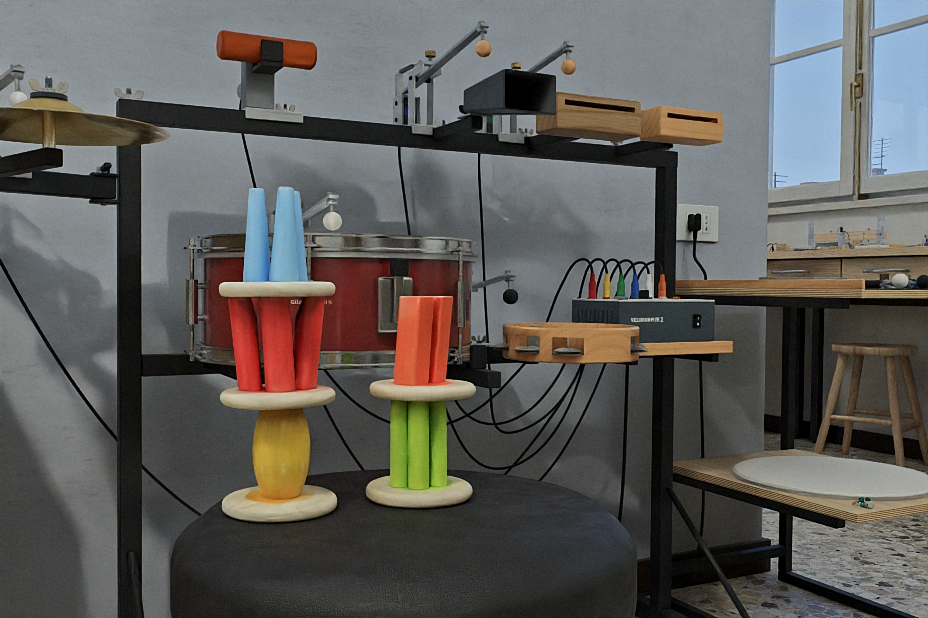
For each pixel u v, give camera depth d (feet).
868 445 12.284
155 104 4.265
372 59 5.436
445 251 3.615
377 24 5.444
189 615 1.828
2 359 4.573
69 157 4.689
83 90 4.710
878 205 12.040
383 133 4.795
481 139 5.064
